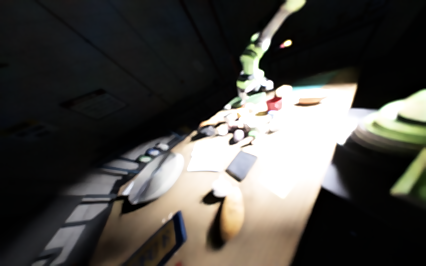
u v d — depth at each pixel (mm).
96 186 1637
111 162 1720
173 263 189
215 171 326
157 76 1729
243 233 180
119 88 1479
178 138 2094
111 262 238
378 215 168
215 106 2846
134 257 216
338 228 482
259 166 273
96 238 907
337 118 288
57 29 1040
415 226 148
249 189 236
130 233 278
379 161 196
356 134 224
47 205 843
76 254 861
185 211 261
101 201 1484
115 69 1391
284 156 264
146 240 244
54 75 1115
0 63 924
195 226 223
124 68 1443
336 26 1378
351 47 1585
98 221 1081
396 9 1173
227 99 2983
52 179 1359
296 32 1778
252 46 220
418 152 155
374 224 450
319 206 565
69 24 1072
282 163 251
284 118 391
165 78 1817
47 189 1252
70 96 1228
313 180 198
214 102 2771
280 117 407
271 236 163
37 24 970
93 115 1396
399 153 173
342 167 239
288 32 1834
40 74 1062
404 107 153
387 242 412
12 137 1078
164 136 2174
